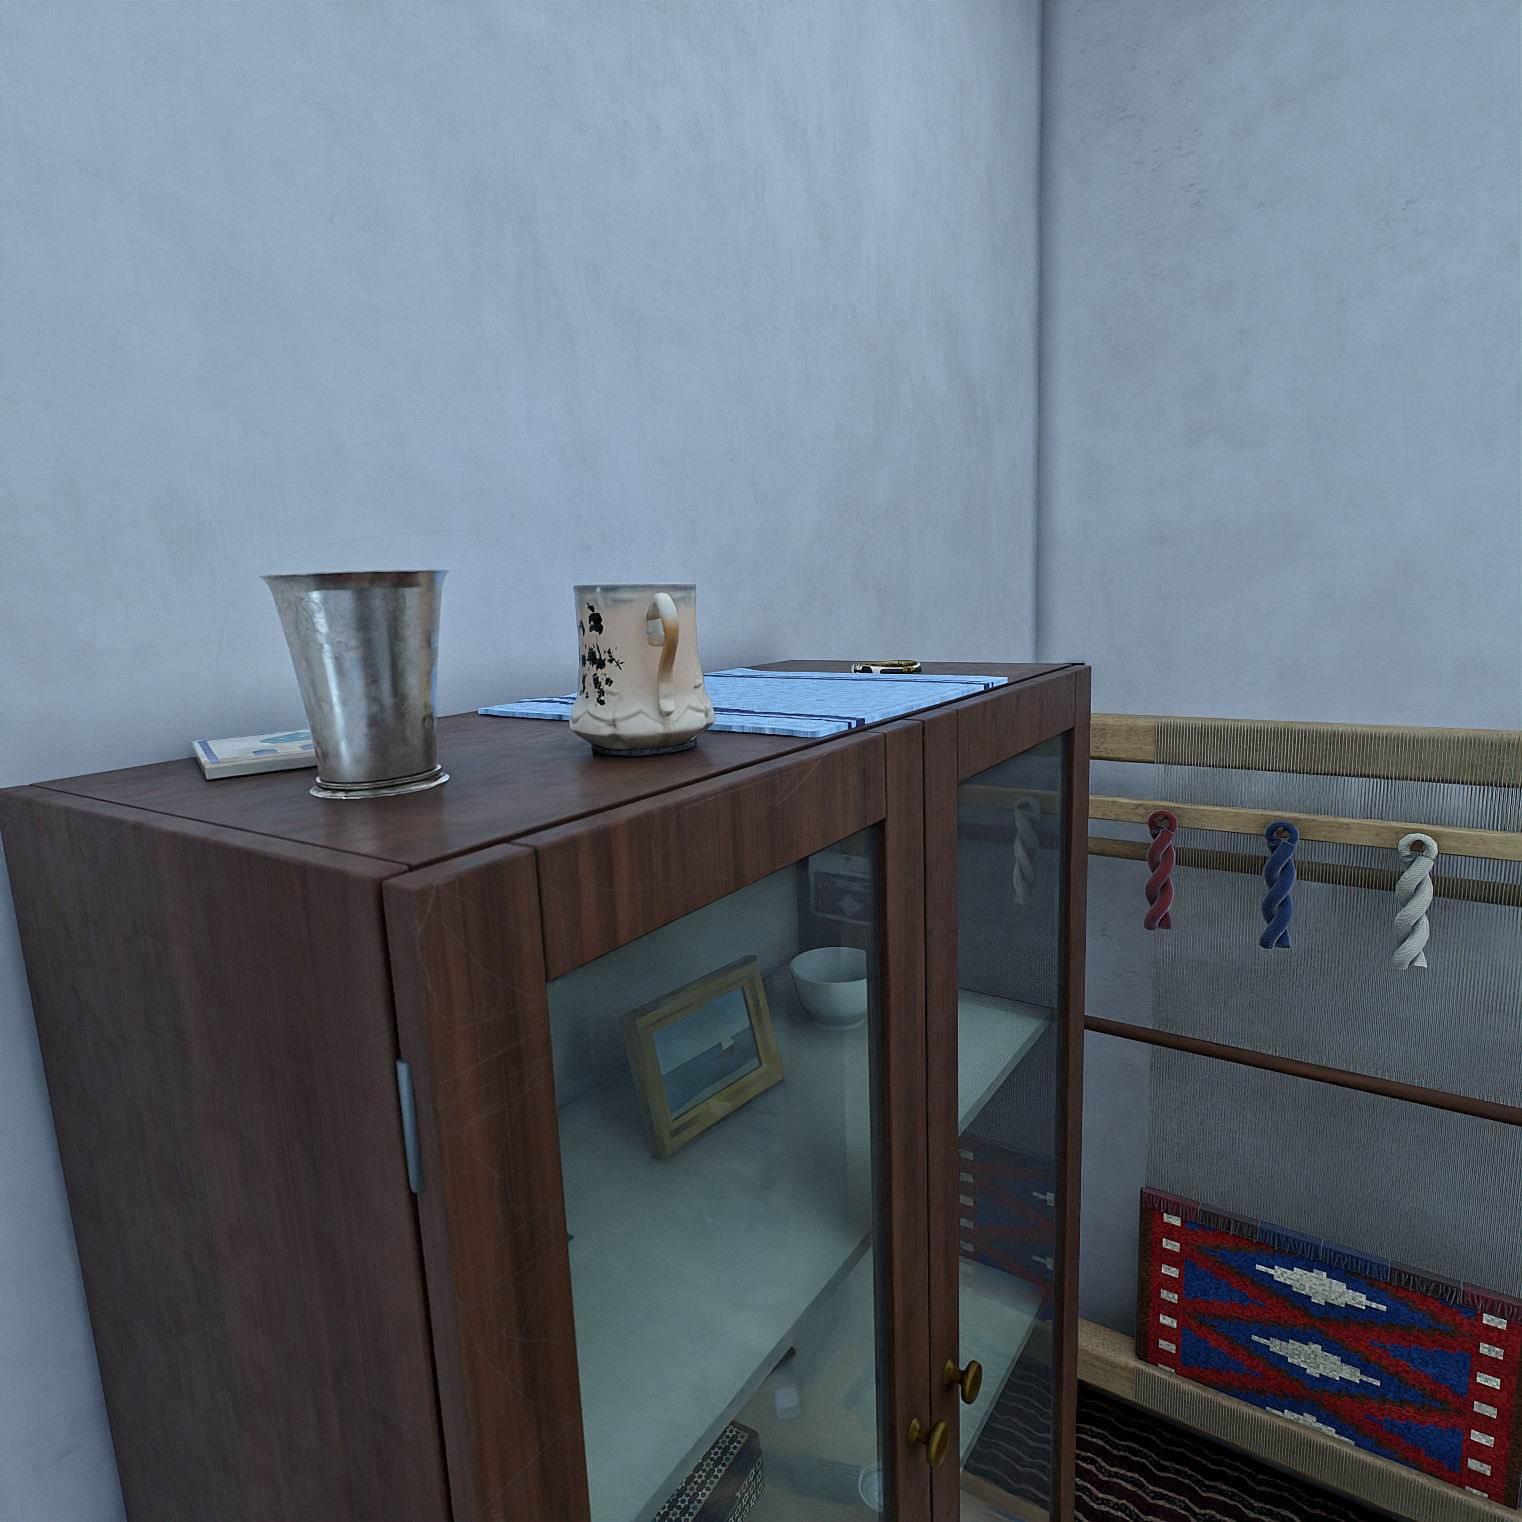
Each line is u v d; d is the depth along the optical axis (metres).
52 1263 0.570
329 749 0.454
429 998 0.324
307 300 0.660
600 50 0.869
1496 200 1.461
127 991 0.457
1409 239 1.527
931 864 0.664
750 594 1.119
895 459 1.400
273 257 0.639
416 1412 0.368
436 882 0.324
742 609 1.108
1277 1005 1.827
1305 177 1.589
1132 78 1.706
